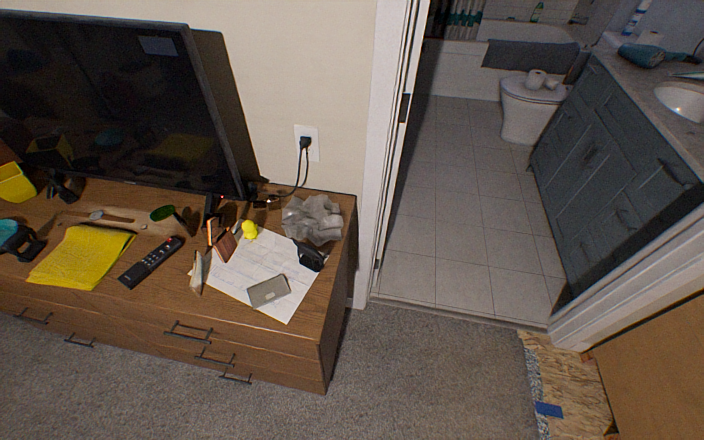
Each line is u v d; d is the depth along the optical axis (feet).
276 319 2.227
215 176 2.615
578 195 5.269
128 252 2.608
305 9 1.954
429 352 4.681
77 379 4.405
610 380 4.028
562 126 6.133
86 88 2.173
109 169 2.842
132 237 2.700
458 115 9.232
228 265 2.525
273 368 3.319
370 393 4.309
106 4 2.183
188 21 2.158
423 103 9.696
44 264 2.479
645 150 4.030
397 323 4.978
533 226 6.357
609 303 3.779
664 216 3.608
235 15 2.066
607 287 3.805
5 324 4.929
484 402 4.244
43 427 4.025
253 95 2.502
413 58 2.410
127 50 1.884
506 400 4.262
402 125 2.872
